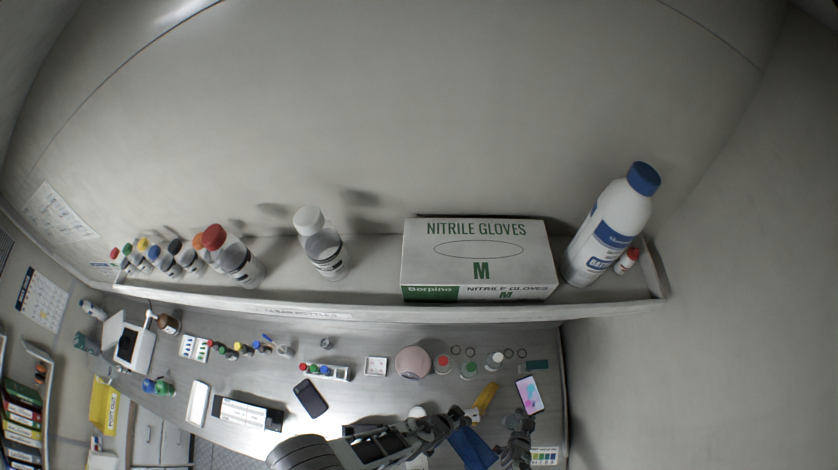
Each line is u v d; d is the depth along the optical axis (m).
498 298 0.436
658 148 0.301
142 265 0.496
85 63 0.134
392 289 0.476
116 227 0.519
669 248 0.435
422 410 0.838
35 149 0.190
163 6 0.135
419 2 0.195
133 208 0.453
